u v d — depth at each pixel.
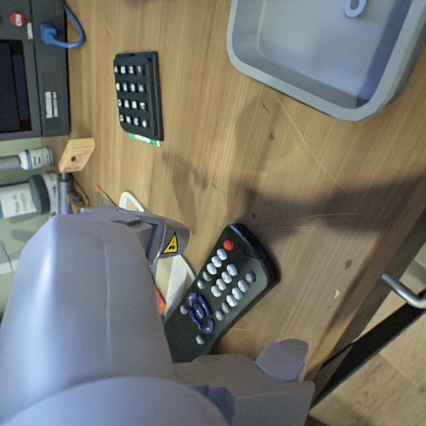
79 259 0.098
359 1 0.138
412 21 0.113
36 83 0.405
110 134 0.369
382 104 0.128
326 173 0.172
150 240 0.196
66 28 0.398
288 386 0.117
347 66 0.150
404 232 0.173
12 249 0.714
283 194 0.197
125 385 0.065
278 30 0.173
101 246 0.108
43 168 0.656
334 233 0.177
